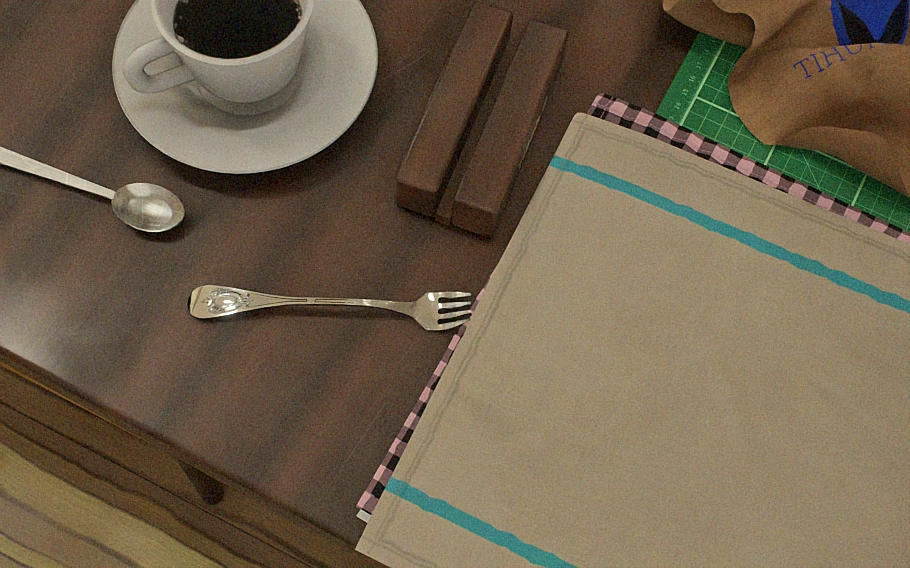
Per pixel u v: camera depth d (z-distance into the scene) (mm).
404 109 630
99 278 588
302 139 604
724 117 628
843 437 556
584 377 568
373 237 600
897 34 623
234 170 594
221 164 596
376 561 543
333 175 614
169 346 575
